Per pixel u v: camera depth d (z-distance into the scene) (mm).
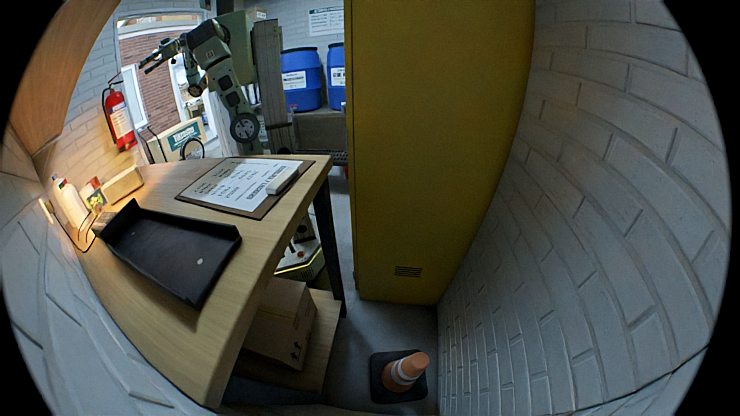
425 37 347
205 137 2841
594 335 143
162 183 456
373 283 1007
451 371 662
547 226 324
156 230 278
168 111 2395
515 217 463
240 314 198
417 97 450
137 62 1320
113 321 137
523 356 300
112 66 366
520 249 418
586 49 134
